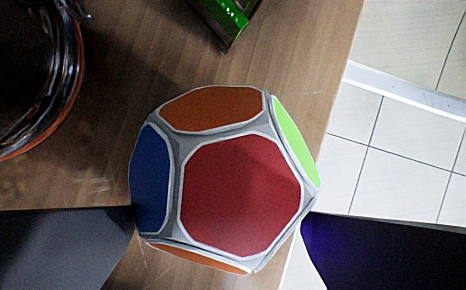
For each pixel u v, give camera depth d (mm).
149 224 101
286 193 95
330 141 968
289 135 106
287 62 164
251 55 160
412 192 1028
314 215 106
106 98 149
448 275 55
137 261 156
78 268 82
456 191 1056
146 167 107
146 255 157
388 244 70
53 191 148
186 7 153
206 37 156
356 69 965
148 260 157
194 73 156
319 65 167
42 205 147
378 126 993
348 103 972
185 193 89
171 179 90
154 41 152
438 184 1044
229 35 128
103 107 149
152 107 153
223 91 118
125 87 151
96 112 148
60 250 74
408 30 993
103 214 92
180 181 89
